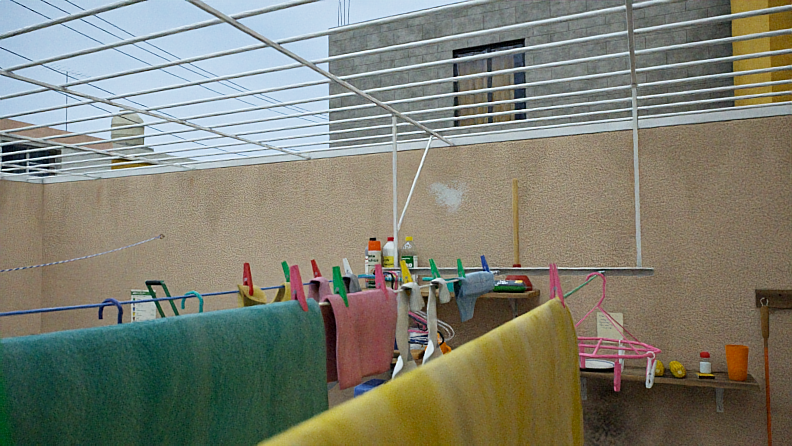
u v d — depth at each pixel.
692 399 2.311
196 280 3.425
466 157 2.746
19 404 0.420
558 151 2.566
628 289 2.425
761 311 2.173
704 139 2.326
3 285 3.780
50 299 3.972
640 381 2.212
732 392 2.254
